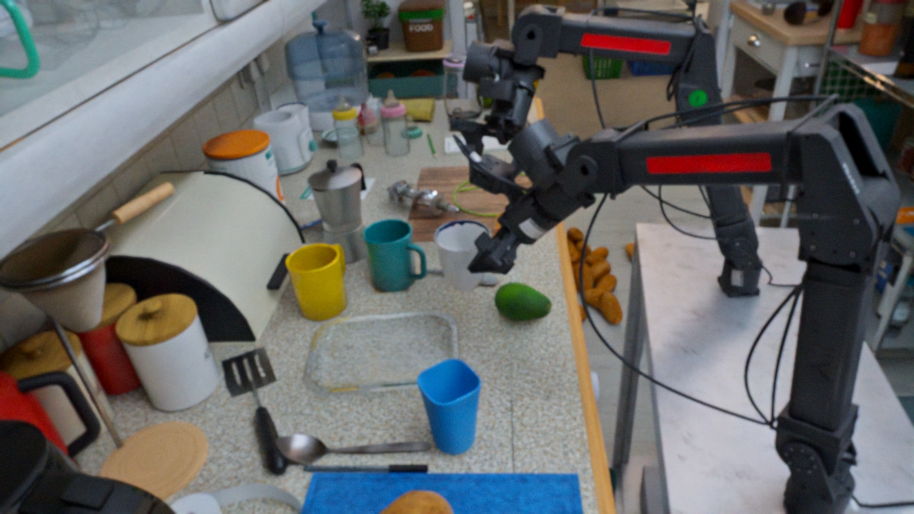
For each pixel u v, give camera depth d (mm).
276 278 998
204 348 822
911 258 1726
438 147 1540
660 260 1153
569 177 699
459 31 2931
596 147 663
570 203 738
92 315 615
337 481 704
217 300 883
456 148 1506
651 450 1818
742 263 993
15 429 468
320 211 1065
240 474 727
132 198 1012
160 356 771
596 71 4821
